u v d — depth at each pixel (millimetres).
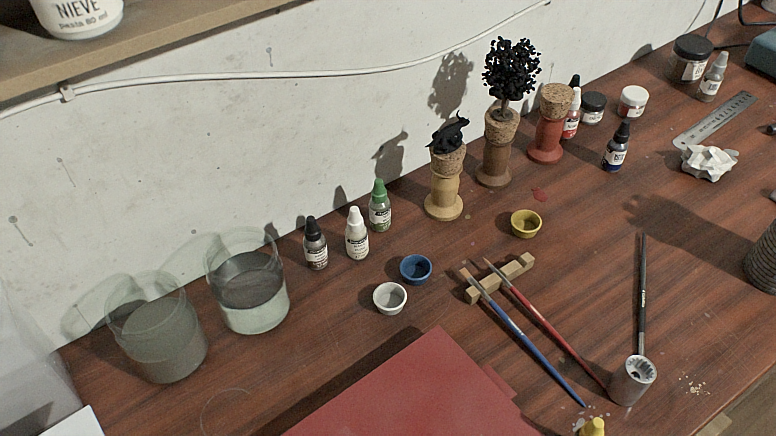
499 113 703
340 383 594
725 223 719
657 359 603
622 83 907
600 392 581
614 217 730
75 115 486
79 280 592
